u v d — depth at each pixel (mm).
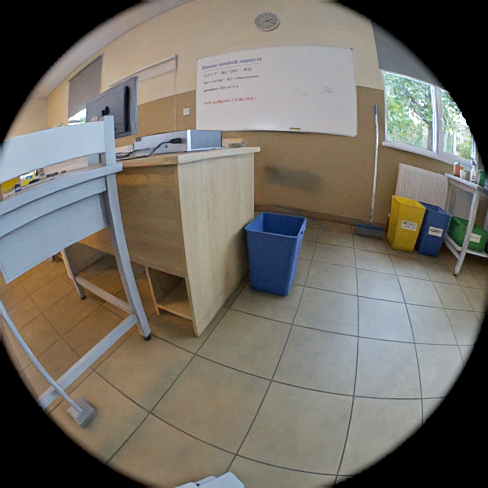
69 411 472
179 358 840
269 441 513
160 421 565
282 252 1096
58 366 667
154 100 2530
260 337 956
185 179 710
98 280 1326
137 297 830
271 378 756
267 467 423
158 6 1651
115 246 719
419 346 755
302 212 2393
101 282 1308
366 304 1101
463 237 1244
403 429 423
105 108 933
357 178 2016
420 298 1069
